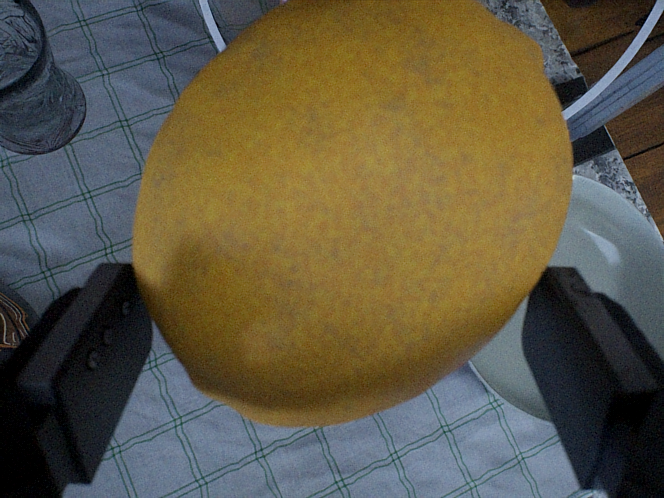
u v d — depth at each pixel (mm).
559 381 101
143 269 98
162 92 434
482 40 87
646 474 67
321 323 83
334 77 82
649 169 1322
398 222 80
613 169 488
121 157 420
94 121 422
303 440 403
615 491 84
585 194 450
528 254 92
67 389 84
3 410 75
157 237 93
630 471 67
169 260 90
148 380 394
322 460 403
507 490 420
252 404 96
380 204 80
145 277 97
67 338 90
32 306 391
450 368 100
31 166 408
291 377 88
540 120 88
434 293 84
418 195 80
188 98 95
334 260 81
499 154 83
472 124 82
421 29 85
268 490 393
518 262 91
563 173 94
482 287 89
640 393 81
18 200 402
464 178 81
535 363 113
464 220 82
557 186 93
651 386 81
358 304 82
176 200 89
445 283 84
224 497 388
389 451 412
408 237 80
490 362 428
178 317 92
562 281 106
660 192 1315
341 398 92
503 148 83
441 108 81
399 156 80
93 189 412
